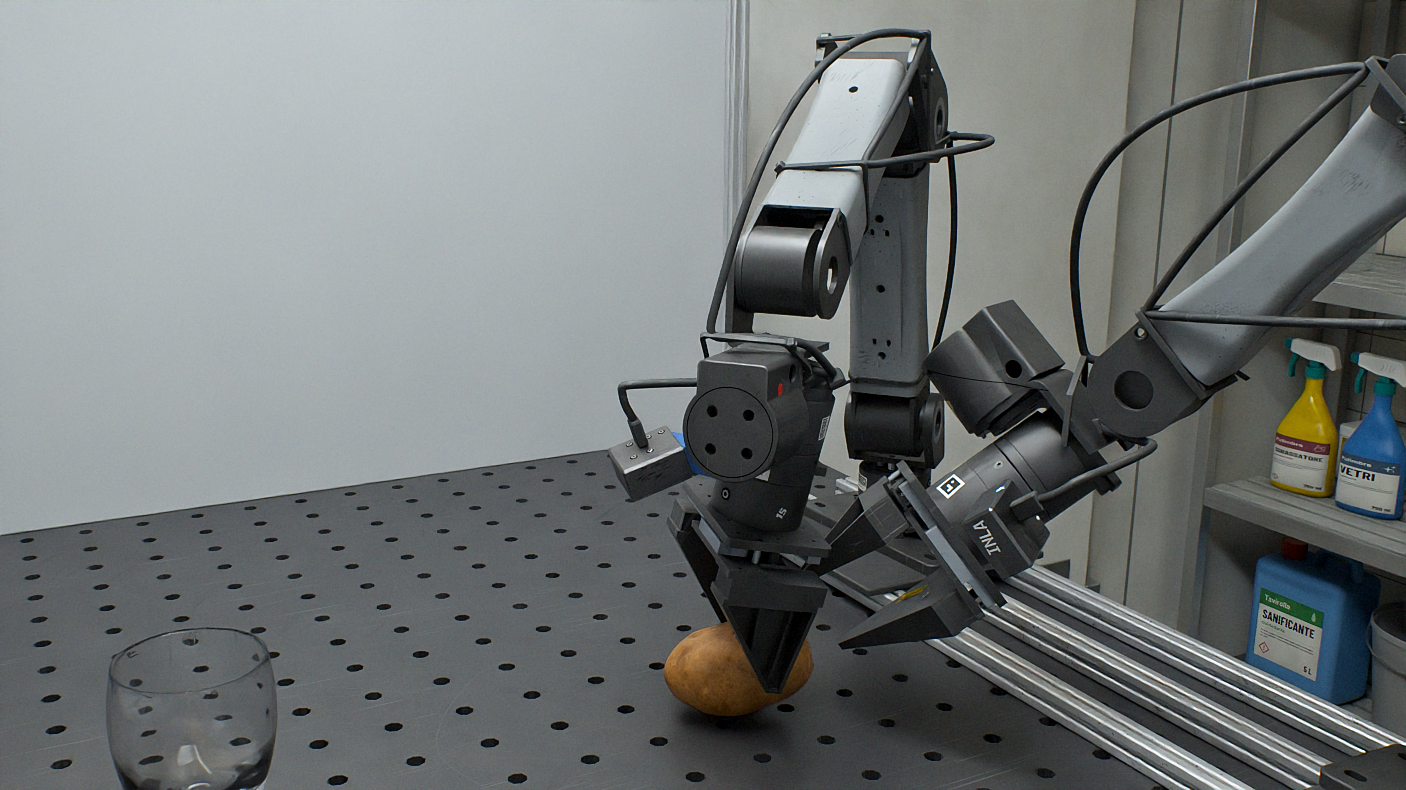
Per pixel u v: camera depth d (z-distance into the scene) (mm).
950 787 825
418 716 906
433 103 1347
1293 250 706
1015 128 1962
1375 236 697
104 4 1184
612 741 876
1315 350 2272
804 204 843
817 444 843
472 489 1386
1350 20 2381
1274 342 2472
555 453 1501
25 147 1178
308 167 1301
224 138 1257
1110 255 2114
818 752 865
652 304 1521
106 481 1272
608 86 1437
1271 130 2342
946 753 866
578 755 858
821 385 841
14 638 1019
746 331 860
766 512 841
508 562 1186
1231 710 929
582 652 1007
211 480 1320
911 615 842
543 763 848
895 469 1160
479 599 1104
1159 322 760
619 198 1472
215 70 1240
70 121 1191
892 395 1104
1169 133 2219
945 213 1932
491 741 879
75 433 1249
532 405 1474
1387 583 2474
